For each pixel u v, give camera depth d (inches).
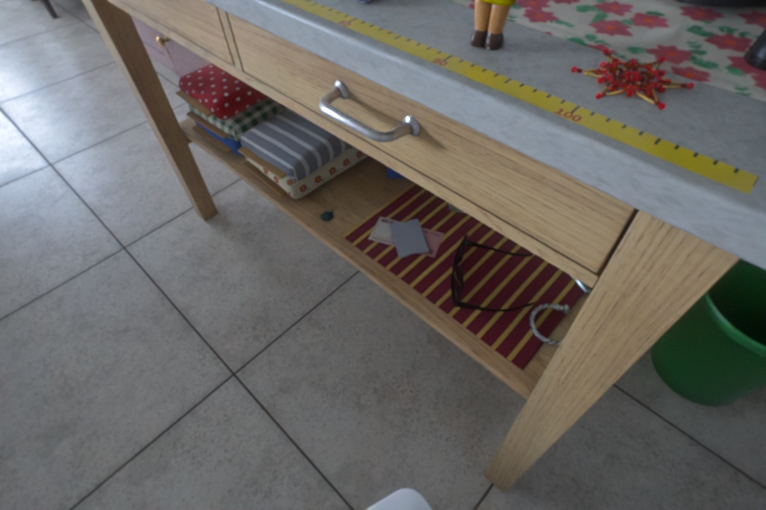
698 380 34.76
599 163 9.80
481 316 29.25
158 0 24.64
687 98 10.71
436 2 14.83
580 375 17.07
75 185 56.50
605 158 9.62
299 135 36.03
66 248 49.44
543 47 12.58
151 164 59.06
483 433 35.63
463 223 34.80
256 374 39.25
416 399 37.56
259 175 37.43
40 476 34.15
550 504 32.27
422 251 32.79
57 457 35.00
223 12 20.34
